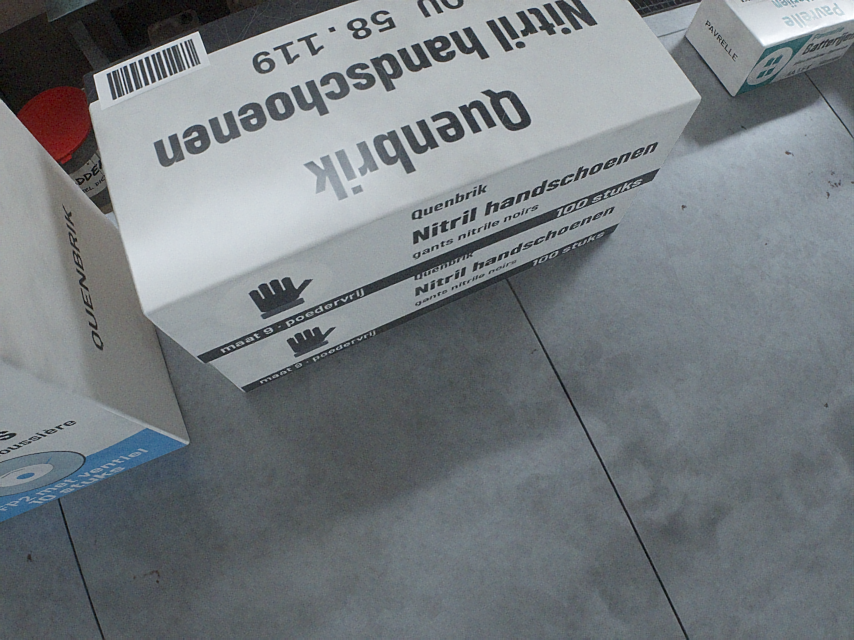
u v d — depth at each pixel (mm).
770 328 371
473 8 266
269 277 240
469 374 362
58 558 329
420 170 241
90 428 263
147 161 243
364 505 340
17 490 295
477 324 371
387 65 256
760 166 405
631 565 330
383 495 342
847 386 360
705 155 407
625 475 345
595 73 256
